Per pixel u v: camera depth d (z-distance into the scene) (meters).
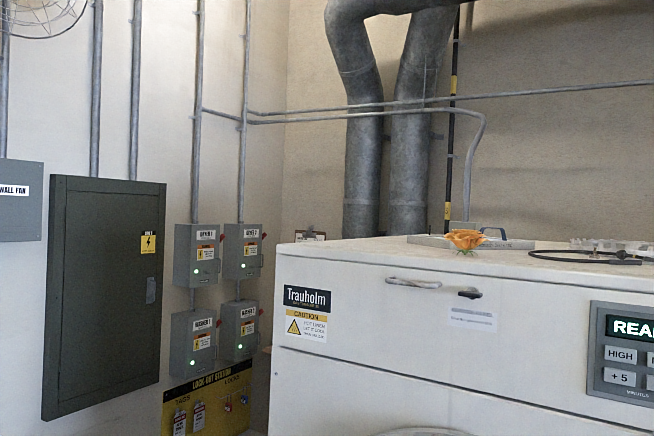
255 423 2.936
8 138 1.678
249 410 2.868
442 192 2.527
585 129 2.190
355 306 0.950
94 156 1.919
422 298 0.879
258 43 2.798
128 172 2.091
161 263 2.214
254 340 2.702
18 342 1.737
